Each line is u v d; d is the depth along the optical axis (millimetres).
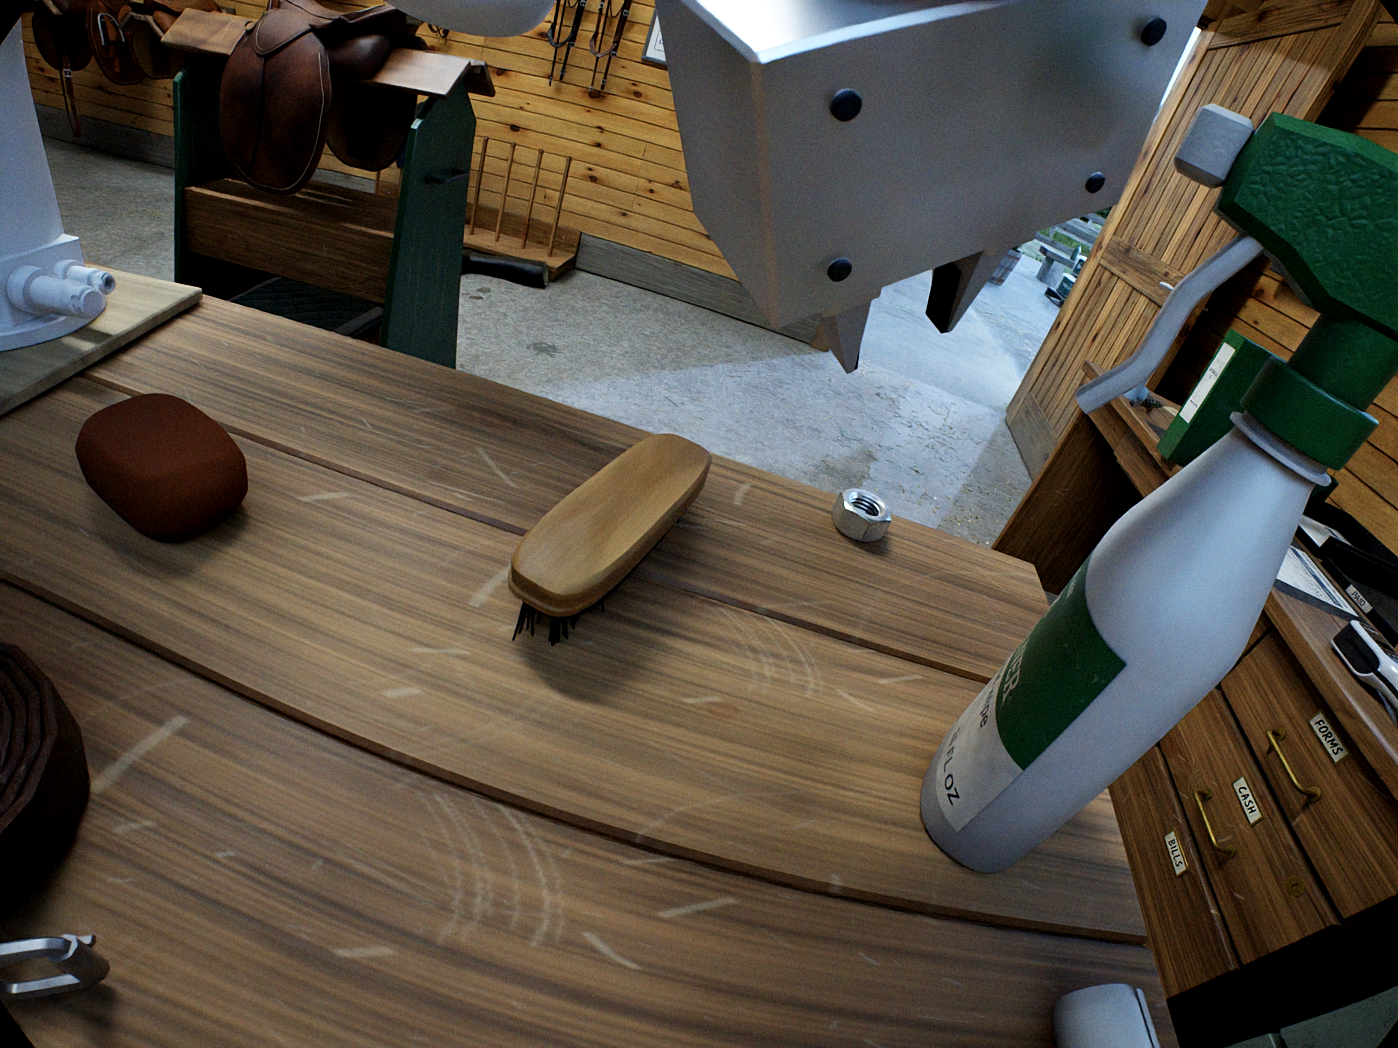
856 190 132
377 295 1561
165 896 139
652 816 208
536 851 188
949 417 3126
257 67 1226
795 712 261
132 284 348
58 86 2912
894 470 2496
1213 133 132
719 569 316
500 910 170
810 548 351
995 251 186
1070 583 211
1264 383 147
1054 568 2088
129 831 147
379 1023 136
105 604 196
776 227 133
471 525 290
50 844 131
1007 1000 183
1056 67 118
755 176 124
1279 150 123
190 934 135
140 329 320
